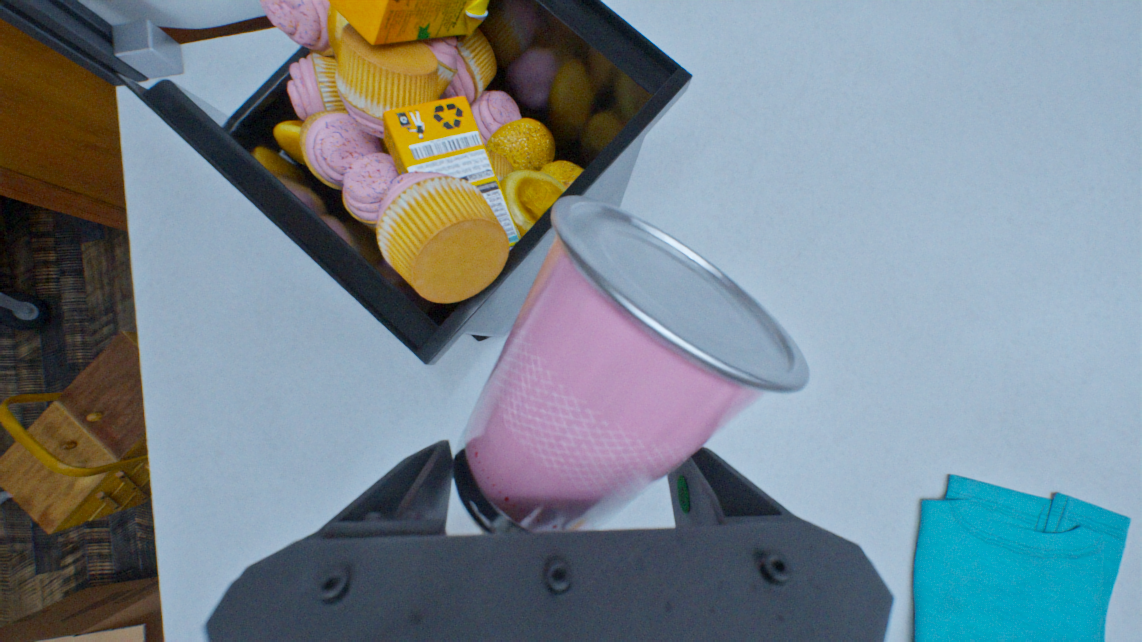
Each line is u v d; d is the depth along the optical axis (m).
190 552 0.407
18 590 1.259
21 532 1.275
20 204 1.372
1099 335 0.421
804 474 0.410
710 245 0.432
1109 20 0.452
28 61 0.611
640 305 0.077
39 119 0.715
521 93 0.371
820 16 0.455
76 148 0.797
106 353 0.963
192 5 0.432
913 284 0.427
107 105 0.716
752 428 0.415
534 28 0.281
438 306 0.290
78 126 0.747
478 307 0.228
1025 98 0.445
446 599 0.066
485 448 0.121
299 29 0.307
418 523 0.081
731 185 0.438
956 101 0.445
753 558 0.071
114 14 0.444
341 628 0.062
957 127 0.442
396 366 0.423
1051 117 0.443
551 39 0.277
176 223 0.438
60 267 1.351
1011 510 0.401
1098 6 0.454
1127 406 0.414
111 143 0.803
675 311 0.094
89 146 0.799
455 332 0.226
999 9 0.454
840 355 0.421
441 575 0.069
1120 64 0.448
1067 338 0.421
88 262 1.352
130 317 1.334
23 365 1.322
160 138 0.447
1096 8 0.454
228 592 0.066
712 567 0.070
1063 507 0.398
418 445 0.415
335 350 0.425
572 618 0.063
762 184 0.438
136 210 0.440
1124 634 0.394
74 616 1.065
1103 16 0.453
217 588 0.404
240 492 0.412
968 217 0.433
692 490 0.120
